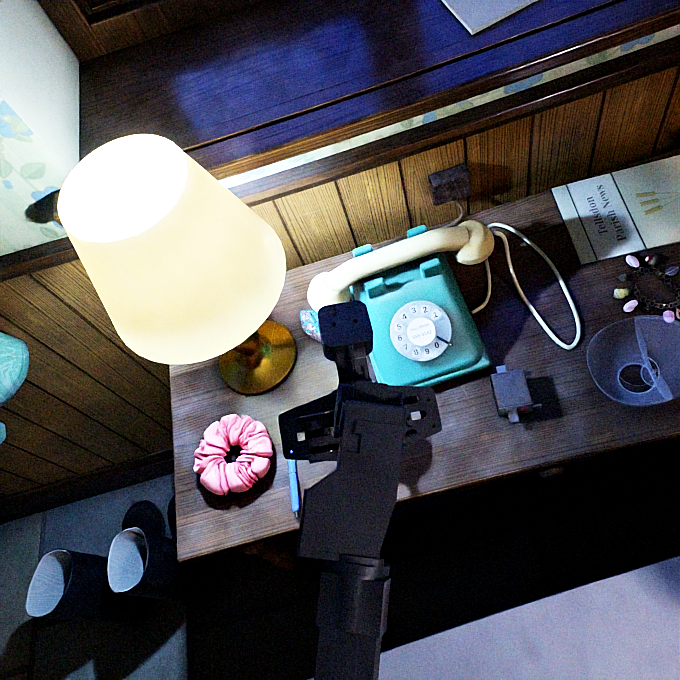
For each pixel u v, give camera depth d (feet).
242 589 5.058
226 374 3.111
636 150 3.273
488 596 4.642
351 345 1.794
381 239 3.462
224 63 2.898
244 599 5.019
